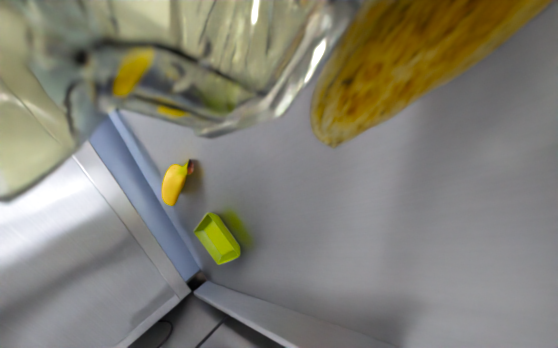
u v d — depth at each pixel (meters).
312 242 0.195
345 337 0.233
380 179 0.133
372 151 0.128
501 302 0.140
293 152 0.158
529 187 0.109
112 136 0.422
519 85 0.098
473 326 0.157
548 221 0.112
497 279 0.133
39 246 0.397
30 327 0.422
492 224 0.120
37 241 0.395
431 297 0.159
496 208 0.117
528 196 0.110
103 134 0.415
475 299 0.145
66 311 0.443
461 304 0.151
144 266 0.499
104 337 0.495
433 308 0.163
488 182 0.113
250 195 0.216
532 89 0.097
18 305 0.405
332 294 0.221
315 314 0.267
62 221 0.404
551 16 0.091
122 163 0.439
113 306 0.487
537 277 0.126
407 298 0.170
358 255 0.172
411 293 0.165
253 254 0.283
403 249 0.149
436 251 0.139
